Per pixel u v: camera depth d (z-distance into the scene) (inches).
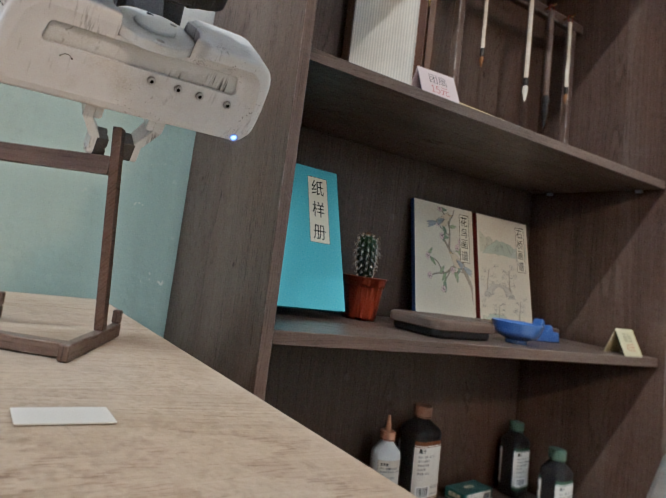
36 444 8.62
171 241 33.46
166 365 15.53
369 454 39.74
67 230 30.50
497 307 44.94
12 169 29.25
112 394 11.93
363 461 39.44
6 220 29.00
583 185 43.54
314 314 34.07
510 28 49.85
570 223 46.71
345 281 35.02
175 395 12.58
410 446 38.56
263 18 28.56
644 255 41.24
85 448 8.75
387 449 37.54
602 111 46.04
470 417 45.06
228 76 15.75
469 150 37.77
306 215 32.96
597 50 47.40
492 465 46.11
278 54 26.26
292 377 36.81
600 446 41.51
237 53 15.05
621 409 40.72
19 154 16.38
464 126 32.29
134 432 9.79
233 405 12.45
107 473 7.95
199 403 12.21
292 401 36.73
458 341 30.45
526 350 32.04
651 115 42.60
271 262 23.29
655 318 39.85
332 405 38.32
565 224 47.08
